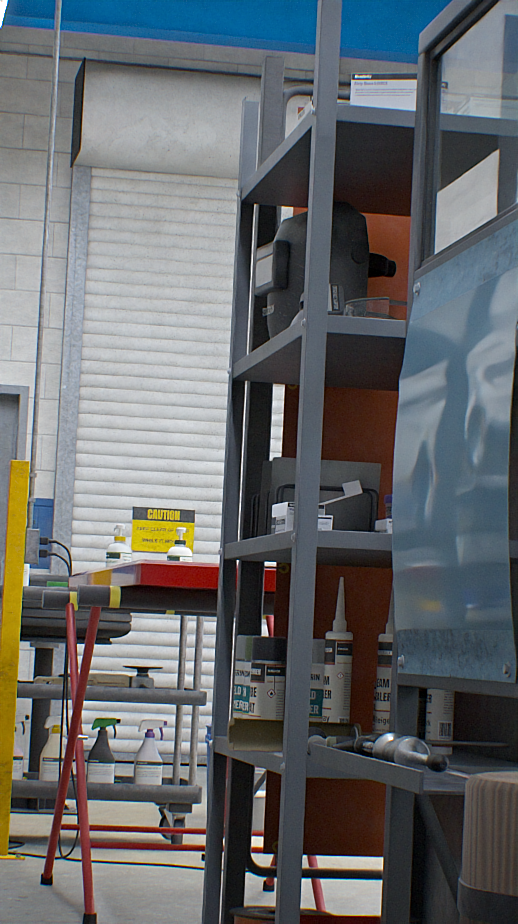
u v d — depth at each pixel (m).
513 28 12.218
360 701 4.614
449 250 3.513
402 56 12.136
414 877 4.531
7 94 12.903
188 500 12.884
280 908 3.696
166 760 12.707
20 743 12.663
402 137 3.909
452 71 13.387
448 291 3.470
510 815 2.586
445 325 3.447
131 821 8.731
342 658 4.135
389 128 3.847
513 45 12.211
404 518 3.585
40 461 12.792
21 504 7.152
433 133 3.733
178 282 12.947
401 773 3.052
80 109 12.508
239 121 12.631
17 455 12.765
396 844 3.656
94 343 12.837
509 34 12.211
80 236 12.835
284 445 4.613
